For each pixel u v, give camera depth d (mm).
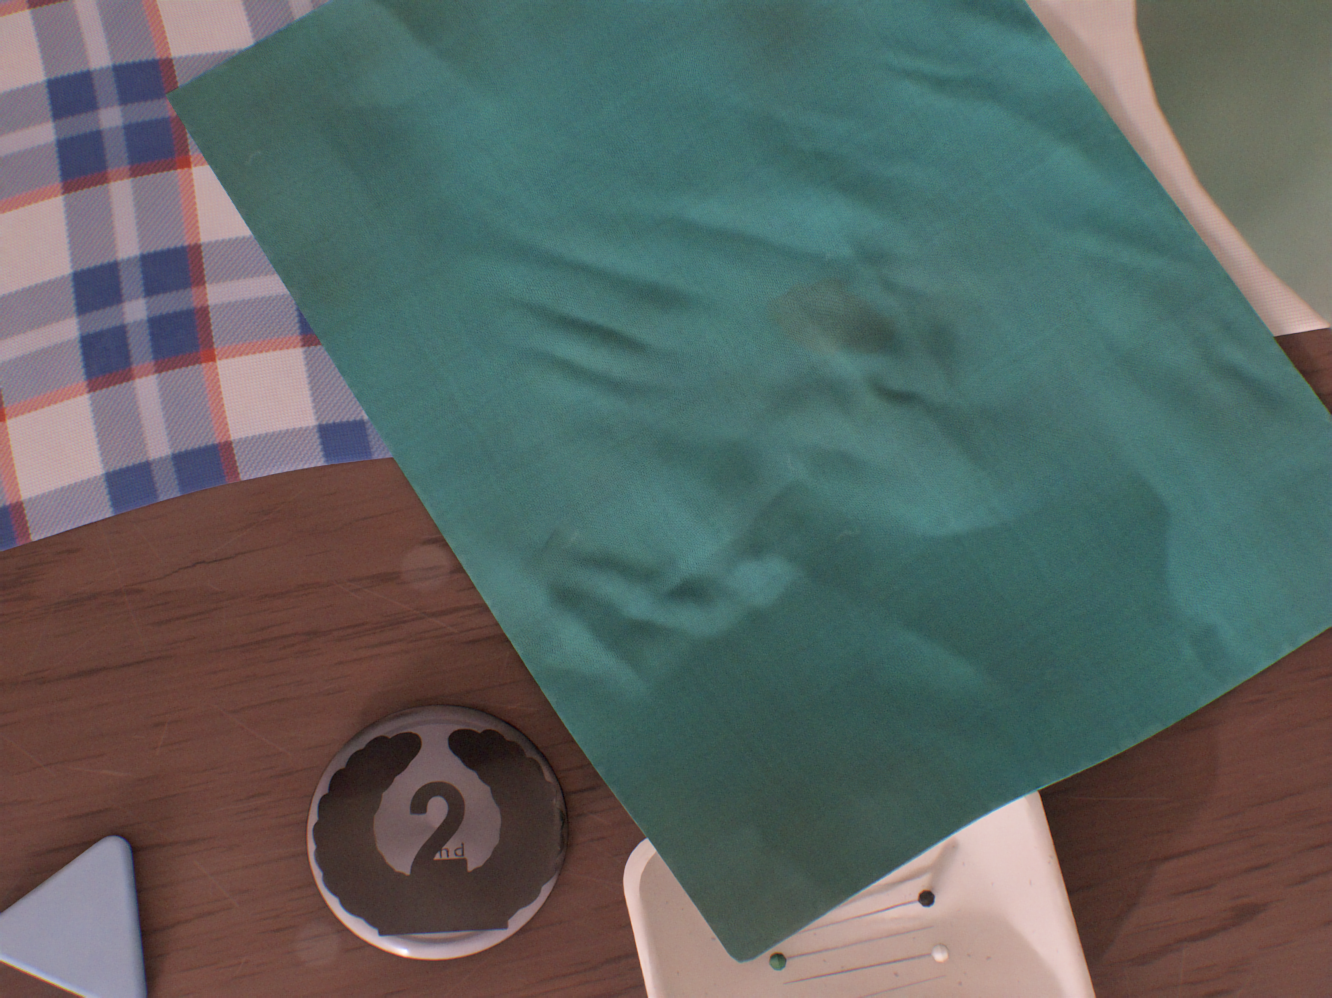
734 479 613
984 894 582
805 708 592
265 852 596
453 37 646
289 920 592
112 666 609
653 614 605
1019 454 612
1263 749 592
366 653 607
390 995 586
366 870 587
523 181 635
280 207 636
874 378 618
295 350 627
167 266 634
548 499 614
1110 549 605
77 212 639
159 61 649
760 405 617
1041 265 623
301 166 639
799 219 629
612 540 610
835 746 585
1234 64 361
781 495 611
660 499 612
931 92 637
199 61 649
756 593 605
